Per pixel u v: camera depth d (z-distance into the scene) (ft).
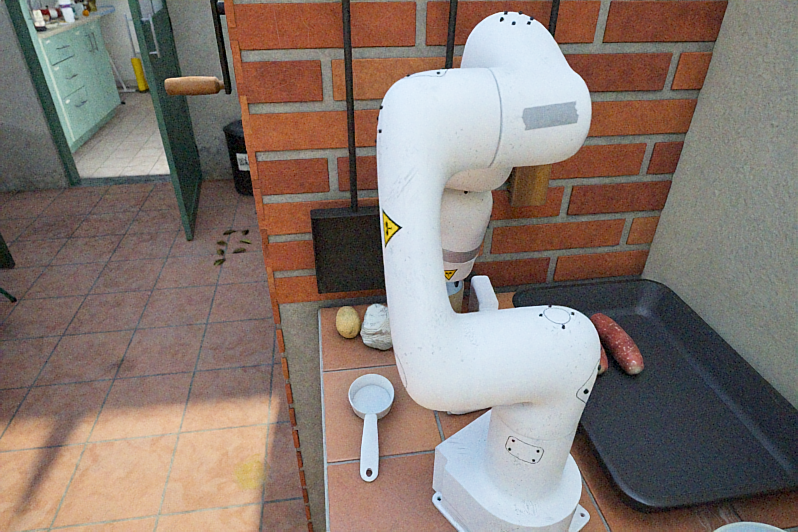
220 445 5.488
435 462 1.863
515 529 1.595
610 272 3.122
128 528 4.694
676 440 2.144
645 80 2.481
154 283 8.094
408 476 2.002
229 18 2.076
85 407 5.923
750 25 2.240
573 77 1.291
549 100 1.255
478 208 2.023
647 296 2.863
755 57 2.228
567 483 1.698
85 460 5.312
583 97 1.278
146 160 12.674
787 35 2.065
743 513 1.868
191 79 2.623
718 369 2.407
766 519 1.847
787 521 1.840
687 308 2.633
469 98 1.225
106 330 7.107
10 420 5.749
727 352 2.366
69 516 4.786
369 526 1.828
